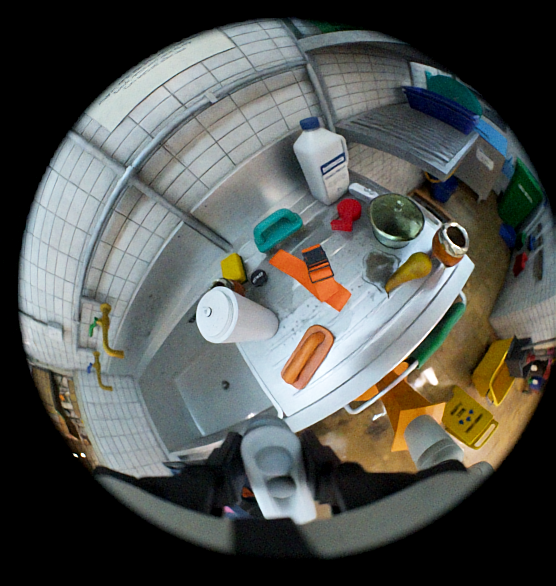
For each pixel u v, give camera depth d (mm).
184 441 594
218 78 136
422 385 842
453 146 223
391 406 438
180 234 418
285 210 410
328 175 372
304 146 302
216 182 387
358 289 390
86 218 172
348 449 871
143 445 394
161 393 738
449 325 302
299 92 255
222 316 257
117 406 439
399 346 319
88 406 241
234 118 262
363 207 436
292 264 454
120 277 365
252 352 443
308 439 64
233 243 570
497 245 736
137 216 300
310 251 437
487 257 793
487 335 682
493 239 766
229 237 545
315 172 362
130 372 648
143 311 497
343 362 356
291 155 425
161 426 559
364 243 410
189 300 583
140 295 447
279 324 437
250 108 255
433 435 165
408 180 969
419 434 201
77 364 302
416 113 302
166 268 461
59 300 166
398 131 303
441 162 229
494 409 382
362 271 395
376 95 301
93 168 109
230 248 561
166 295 533
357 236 424
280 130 353
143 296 459
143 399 595
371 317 363
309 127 261
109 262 306
